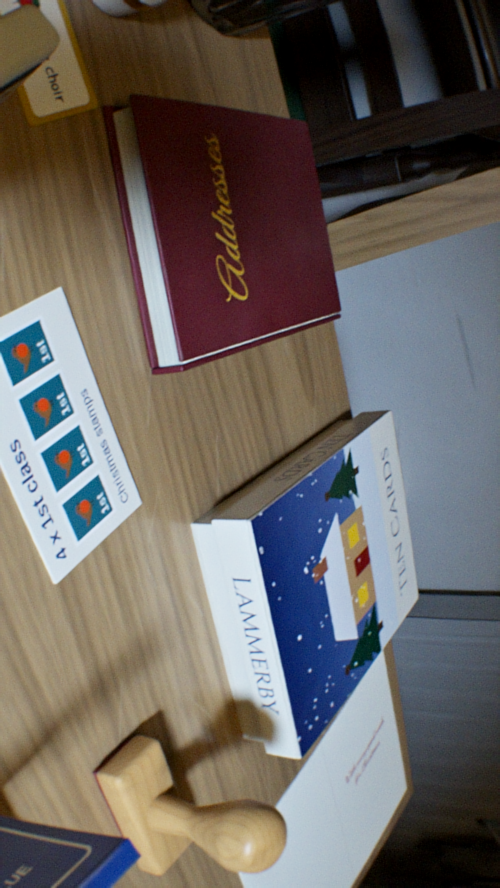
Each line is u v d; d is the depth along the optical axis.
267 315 0.380
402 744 0.558
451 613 1.179
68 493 0.283
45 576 0.272
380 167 0.939
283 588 0.345
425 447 1.216
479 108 0.493
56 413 0.280
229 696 0.366
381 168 0.939
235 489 0.380
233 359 0.385
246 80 0.412
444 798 1.305
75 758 0.275
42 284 0.278
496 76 0.670
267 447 0.408
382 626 0.439
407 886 1.443
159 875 0.309
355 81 1.072
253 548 0.328
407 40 1.007
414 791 1.323
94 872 0.167
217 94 0.386
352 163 0.967
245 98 0.410
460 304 1.109
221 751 0.357
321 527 0.379
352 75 1.070
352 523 0.409
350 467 0.410
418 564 1.292
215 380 0.371
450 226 0.488
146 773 0.285
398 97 0.979
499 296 1.074
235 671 0.361
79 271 0.295
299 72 0.957
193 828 0.269
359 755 0.488
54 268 0.284
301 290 0.412
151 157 0.307
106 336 0.307
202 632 0.351
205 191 0.340
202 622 0.351
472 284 1.089
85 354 0.294
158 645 0.323
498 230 1.041
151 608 0.321
